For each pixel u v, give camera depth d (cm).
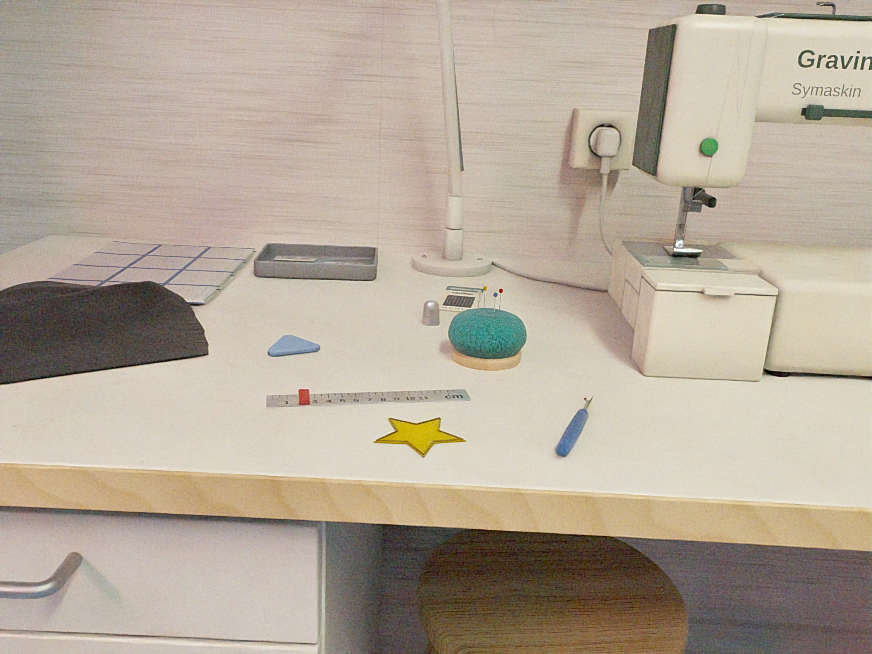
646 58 69.7
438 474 47.6
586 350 70.8
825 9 95.6
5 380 57.7
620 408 58.6
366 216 104.4
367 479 46.8
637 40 97.0
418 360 66.3
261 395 57.8
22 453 47.9
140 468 46.9
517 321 65.6
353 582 74.1
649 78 68.2
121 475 46.5
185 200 104.3
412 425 53.7
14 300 75.6
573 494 46.3
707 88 62.6
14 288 78.4
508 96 99.4
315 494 46.6
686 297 62.9
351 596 72.8
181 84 99.8
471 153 101.6
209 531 50.5
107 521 50.4
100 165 103.1
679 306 63.2
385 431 53.0
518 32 97.0
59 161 103.1
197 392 57.8
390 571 121.1
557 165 101.8
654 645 78.3
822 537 46.7
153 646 53.3
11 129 102.0
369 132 101.1
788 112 63.5
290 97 100.0
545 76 98.5
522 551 92.9
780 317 64.4
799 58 62.0
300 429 52.7
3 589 47.6
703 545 118.5
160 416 53.6
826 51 61.9
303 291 84.9
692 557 119.1
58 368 60.4
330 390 59.2
